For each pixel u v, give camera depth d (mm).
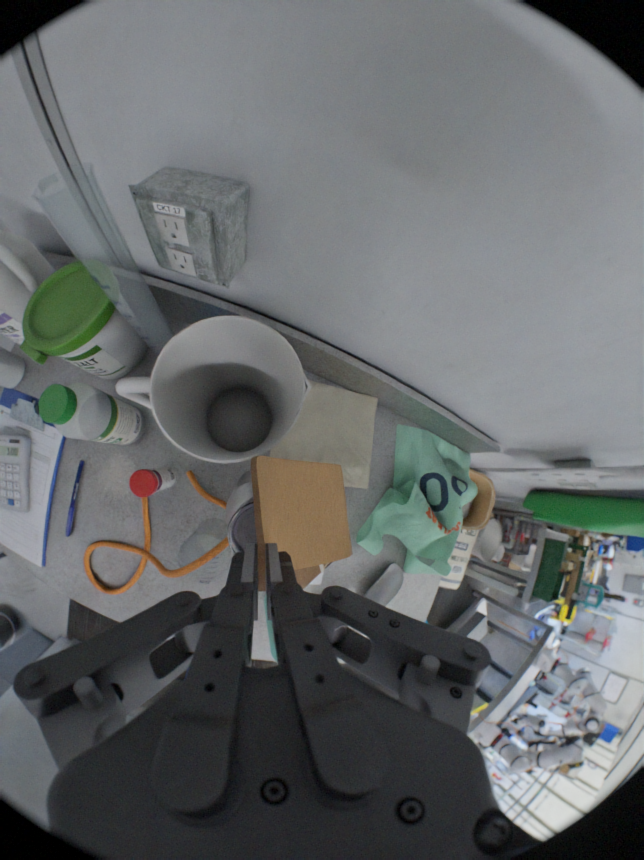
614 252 52
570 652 1636
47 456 252
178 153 101
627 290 62
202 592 299
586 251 68
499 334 189
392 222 135
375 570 386
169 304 309
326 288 233
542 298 125
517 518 978
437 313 206
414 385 366
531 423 305
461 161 71
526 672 593
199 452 175
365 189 116
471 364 255
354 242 165
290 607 60
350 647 57
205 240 146
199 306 297
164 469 283
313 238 174
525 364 204
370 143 82
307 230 167
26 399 248
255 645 303
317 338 339
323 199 133
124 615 251
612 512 319
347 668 1106
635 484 250
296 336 314
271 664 994
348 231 156
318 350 326
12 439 217
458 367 273
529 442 367
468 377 282
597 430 214
